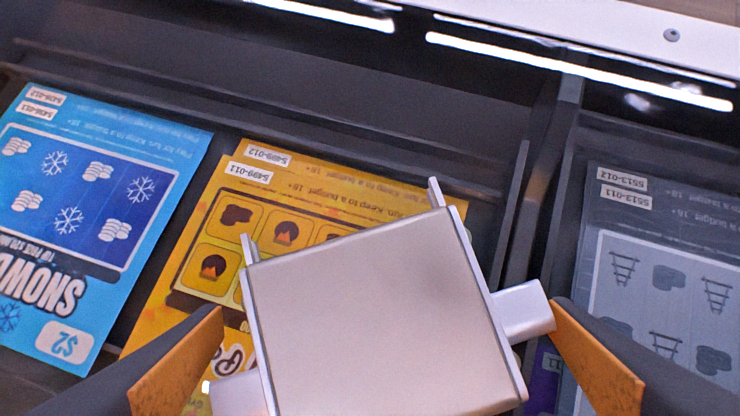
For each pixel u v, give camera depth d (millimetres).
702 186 191
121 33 237
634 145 200
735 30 152
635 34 153
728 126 183
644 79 175
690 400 66
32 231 187
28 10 231
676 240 179
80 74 224
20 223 189
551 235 160
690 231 181
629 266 175
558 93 156
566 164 169
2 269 180
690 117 185
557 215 162
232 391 105
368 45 207
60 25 241
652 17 155
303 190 194
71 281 178
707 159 196
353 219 188
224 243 184
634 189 189
